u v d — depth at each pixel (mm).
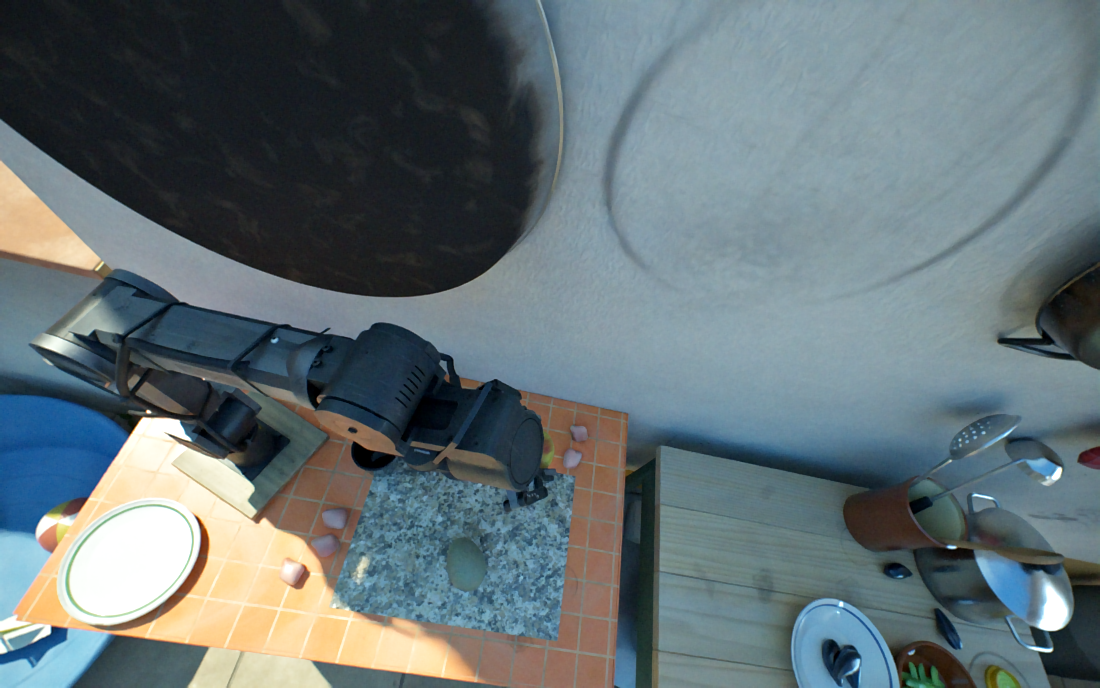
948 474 982
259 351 313
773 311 586
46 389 1353
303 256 490
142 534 646
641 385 815
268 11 265
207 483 689
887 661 769
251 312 775
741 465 937
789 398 782
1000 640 874
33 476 1324
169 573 631
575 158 430
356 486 747
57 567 615
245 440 648
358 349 292
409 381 294
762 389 768
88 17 285
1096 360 473
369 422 273
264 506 696
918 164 390
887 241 465
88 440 1344
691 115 380
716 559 829
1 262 742
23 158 529
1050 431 760
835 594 846
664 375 772
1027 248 450
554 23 334
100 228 626
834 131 375
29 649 1149
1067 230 426
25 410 1256
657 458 920
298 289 693
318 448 757
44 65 321
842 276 516
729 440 982
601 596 747
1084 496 986
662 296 590
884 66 330
